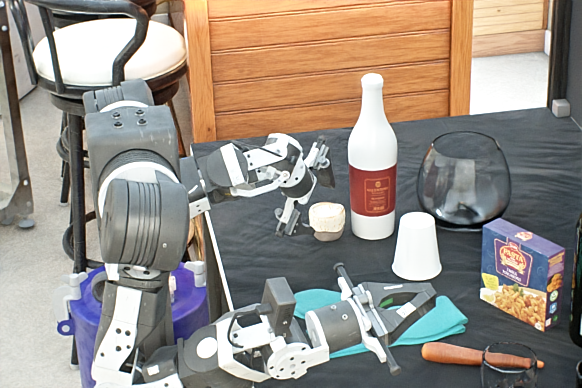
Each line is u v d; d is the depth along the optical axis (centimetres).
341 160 252.2
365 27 299.0
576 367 189.8
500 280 201.9
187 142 453.8
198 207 200.9
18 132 387.6
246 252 222.1
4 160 445.7
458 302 206.2
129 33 318.9
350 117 308.5
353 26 298.4
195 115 299.5
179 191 154.7
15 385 330.0
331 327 156.1
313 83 302.9
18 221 406.8
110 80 301.2
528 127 262.7
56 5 288.5
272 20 294.2
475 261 217.1
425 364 191.6
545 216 230.0
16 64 483.7
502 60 511.1
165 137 164.1
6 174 436.2
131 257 153.8
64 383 330.1
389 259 218.6
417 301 159.5
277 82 301.1
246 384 159.7
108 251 152.3
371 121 215.9
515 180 242.5
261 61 298.1
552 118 266.2
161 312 159.4
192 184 199.6
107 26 323.9
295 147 202.3
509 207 233.3
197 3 287.8
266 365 155.5
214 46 294.5
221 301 273.1
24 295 368.0
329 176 218.5
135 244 152.4
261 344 154.4
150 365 157.6
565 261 216.2
